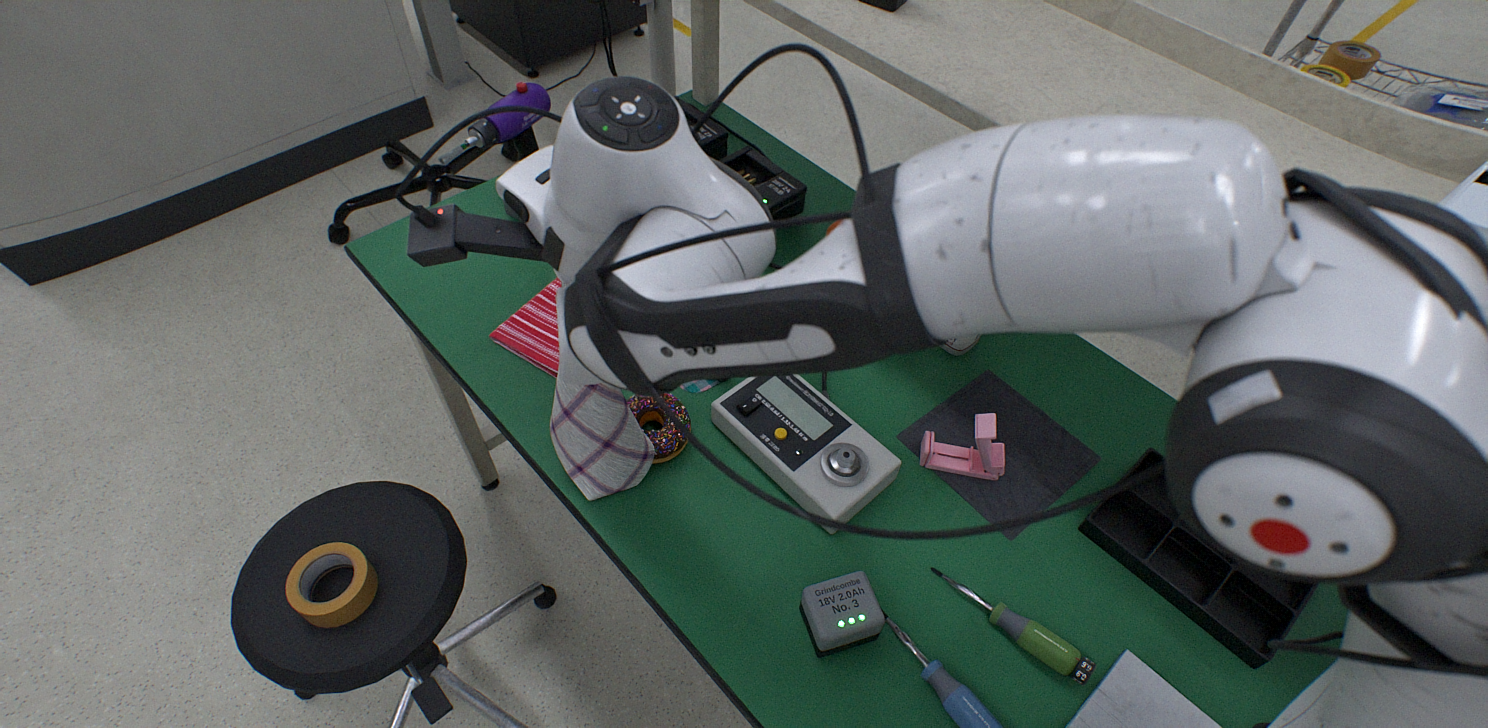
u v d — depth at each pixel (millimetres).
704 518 963
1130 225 333
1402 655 390
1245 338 332
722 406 1012
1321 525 292
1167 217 325
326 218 2386
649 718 1518
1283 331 321
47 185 2048
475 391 1073
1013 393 1109
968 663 866
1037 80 797
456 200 1325
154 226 2262
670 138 517
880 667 859
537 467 1004
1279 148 741
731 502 979
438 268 1220
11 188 2014
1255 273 331
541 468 1001
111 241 2211
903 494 997
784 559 933
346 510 1225
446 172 2308
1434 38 3393
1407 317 310
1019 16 883
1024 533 970
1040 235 356
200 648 1561
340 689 1074
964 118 772
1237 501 309
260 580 1146
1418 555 289
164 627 1585
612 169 515
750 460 1019
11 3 1843
